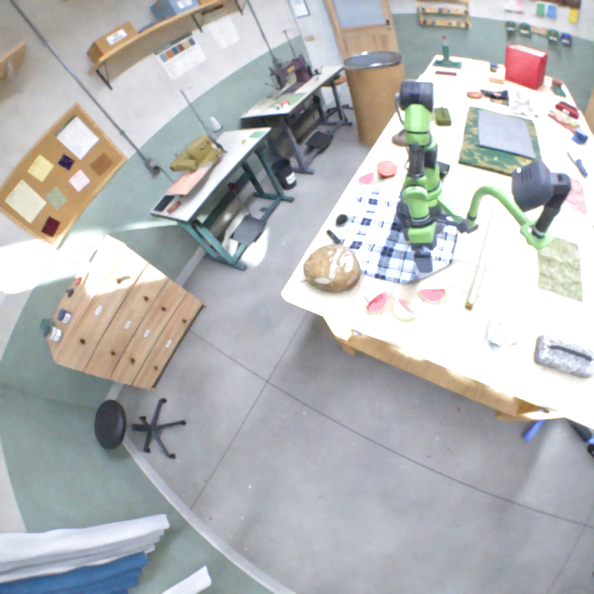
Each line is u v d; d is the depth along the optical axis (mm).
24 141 868
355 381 1520
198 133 1885
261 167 2645
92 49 817
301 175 2533
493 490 973
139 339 1663
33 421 1141
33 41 552
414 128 388
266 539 1229
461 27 1684
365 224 902
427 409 1311
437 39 2019
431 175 623
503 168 792
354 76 1750
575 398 439
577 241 590
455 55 2095
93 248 1563
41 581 233
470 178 843
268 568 1128
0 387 1094
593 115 1384
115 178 1504
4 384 1151
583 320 503
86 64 917
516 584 607
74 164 1210
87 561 481
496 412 1147
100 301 1338
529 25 1118
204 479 1518
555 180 258
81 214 1400
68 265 1439
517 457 999
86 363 1352
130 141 1452
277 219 2340
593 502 631
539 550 662
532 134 814
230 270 2249
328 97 3294
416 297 729
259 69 2013
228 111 2006
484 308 644
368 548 1052
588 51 886
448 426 1228
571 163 699
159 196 1859
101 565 419
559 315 544
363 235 884
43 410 1323
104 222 1566
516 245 677
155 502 1315
